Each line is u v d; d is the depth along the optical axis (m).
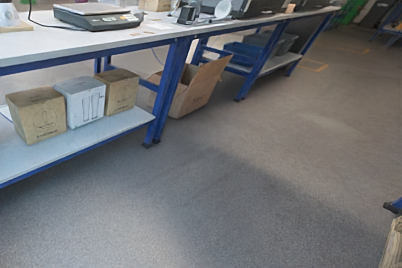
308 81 3.038
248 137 1.922
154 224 1.223
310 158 1.742
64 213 1.247
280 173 1.591
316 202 1.402
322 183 1.535
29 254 1.064
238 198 1.395
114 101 1.428
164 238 1.163
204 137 1.888
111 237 1.152
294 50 3.090
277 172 1.598
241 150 1.775
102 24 0.984
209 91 2.200
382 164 1.730
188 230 1.205
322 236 1.219
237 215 1.296
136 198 1.354
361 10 7.053
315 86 2.910
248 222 1.264
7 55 0.699
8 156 1.143
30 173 1.115
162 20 1.309
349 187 1.519
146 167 1.568
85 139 1.286
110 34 0.980
